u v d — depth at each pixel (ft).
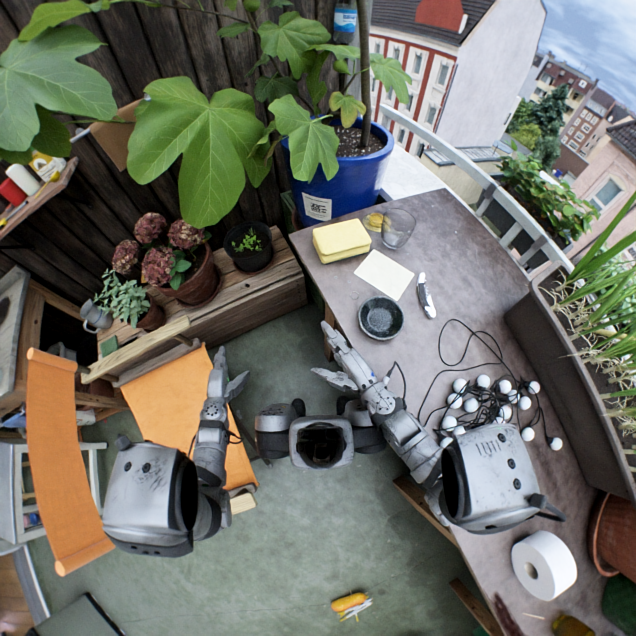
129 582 2.224
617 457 0.771
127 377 2.461
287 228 4.061
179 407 2.616
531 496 0.310
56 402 1.410
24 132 0.416
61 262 2.318
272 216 3.982
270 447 1.562
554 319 1.157
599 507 0.900
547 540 0.787
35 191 1.305
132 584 2.216
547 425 1.330
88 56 0.883
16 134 0.398
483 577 0.906
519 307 1.475
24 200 1.296
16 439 2.095
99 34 0.796
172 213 2.924
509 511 0.319
